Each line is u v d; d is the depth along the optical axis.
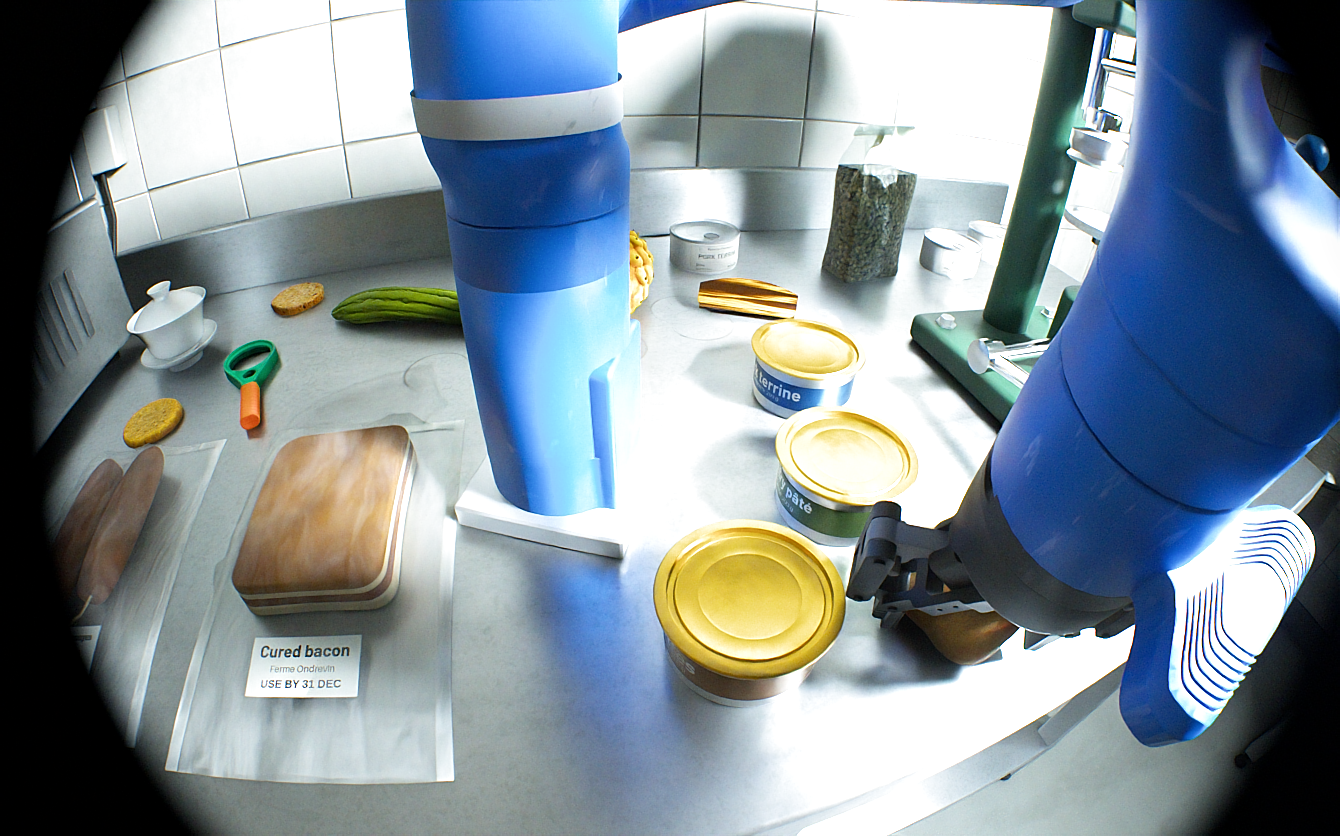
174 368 0.442
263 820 0.169
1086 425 0.111
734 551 0.284
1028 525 0.139
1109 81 0.822
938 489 0.387
